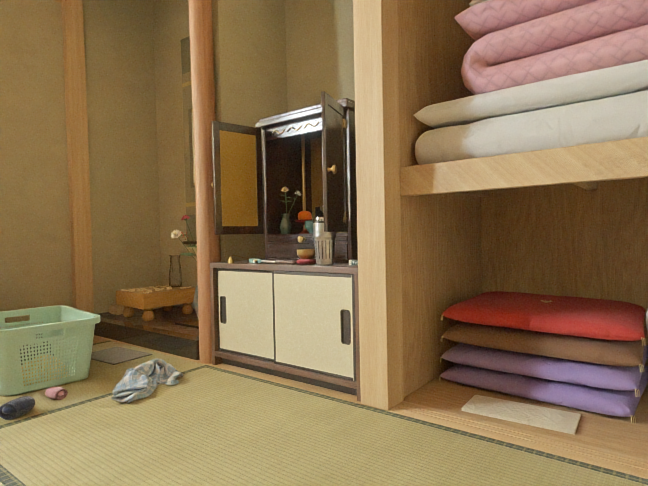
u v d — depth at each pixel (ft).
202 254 6.552
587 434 4.083
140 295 8.410
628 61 3.834
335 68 7.179
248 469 3.578
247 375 5.992
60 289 9.003
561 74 4.164
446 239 6.015
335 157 5.260
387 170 4.691
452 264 6.173
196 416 4.659
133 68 10.152
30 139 8.600
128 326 7.982
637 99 3.813
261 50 7.349
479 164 4.389
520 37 4.279
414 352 5.272
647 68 3.743
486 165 4.348
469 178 4.453
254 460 3.719
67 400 5.222
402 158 5.052
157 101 10.543
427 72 5.561
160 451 3.916
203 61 6.499
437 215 5.790
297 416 4.599
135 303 8.539
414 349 5.272
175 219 10.255
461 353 5.317
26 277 8.540
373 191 4.721
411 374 5.210
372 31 4.671
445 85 5.993
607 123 3.918
